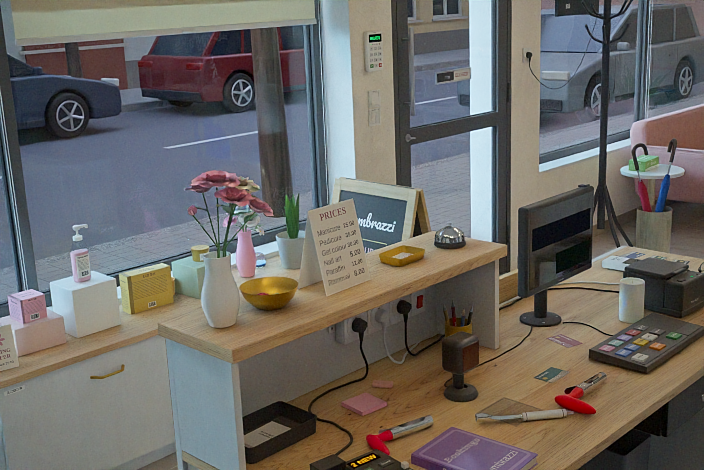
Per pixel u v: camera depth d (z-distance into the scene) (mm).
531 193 5661
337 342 2296
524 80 5421
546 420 2046
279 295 1933
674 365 2307
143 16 3698
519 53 5343
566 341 2488
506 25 5215
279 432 2017
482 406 2127
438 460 1849
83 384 3150
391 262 2246
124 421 3296
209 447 1901
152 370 3351
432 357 2422
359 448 1956
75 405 3139
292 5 4258
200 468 1944
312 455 1935
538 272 2484
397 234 4034
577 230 2601
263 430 2029
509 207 5512
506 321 2658
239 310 1973
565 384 2225
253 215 1868
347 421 2082
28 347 3128
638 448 2853
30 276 3533
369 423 2067
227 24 3999
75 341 3233
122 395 3273
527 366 2339
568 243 2577
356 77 4393
